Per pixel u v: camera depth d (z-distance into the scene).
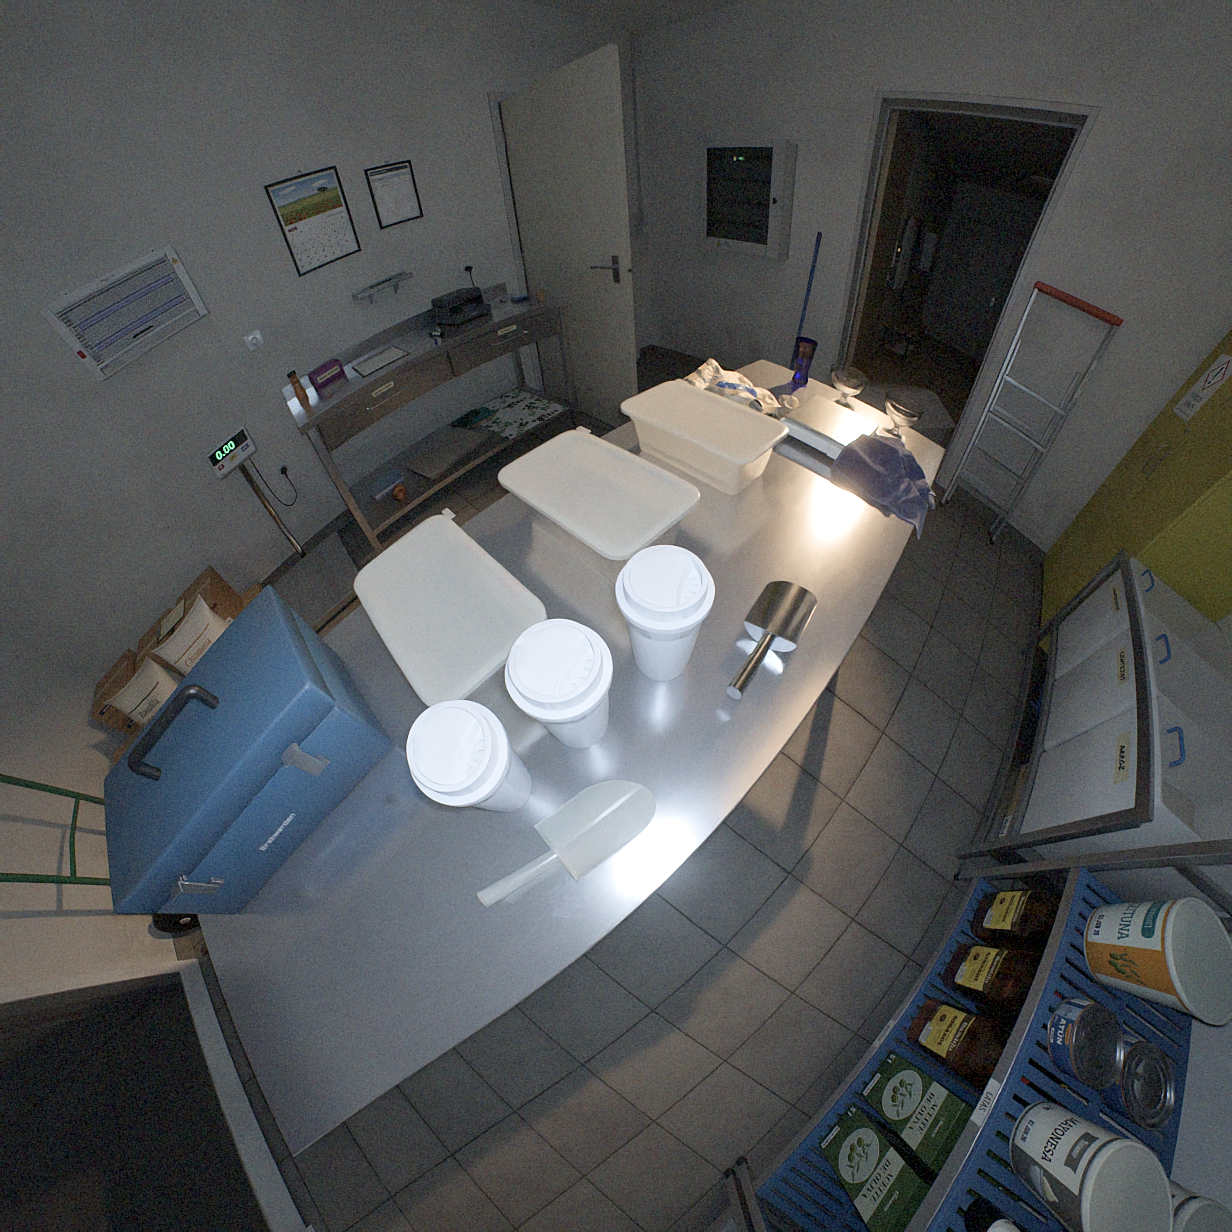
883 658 1.413
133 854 0.192
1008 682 1.270
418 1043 0.247
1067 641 0.963
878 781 1.155
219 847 0.261
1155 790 0.347
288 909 0.323
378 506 1.800
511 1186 0.430
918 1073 0.409
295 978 0.269
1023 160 1.229
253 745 0.280
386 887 0.361
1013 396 1.280
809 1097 0.561
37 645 0.713
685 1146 0.511
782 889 1.003
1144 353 0.645
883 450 0.668
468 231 1.436
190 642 1.025
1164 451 0.647
